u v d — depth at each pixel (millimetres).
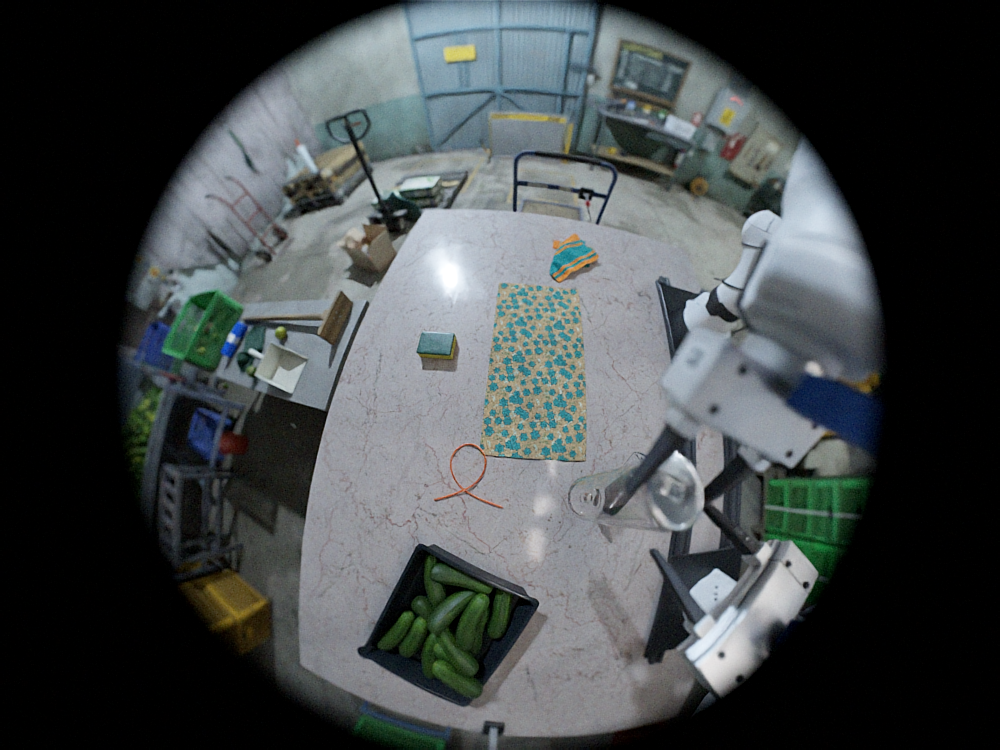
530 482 482
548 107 2012
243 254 1918
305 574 378
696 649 65
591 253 694
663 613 311
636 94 1511
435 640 316
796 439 74
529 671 306
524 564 416
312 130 2020
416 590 388
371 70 1414
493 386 557
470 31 1070
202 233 1212
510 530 445
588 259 690
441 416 536
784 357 65
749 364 74
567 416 528
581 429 517
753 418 82
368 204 2275
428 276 692
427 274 696
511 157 2632
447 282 680
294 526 1059
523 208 1760
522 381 560
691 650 66
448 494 474
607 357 584
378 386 564
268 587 856
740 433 88
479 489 478
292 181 1844
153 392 654
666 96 1410
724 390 83
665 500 127
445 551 417
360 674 276
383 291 678
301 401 617
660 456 120
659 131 1683
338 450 504
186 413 1314
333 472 484
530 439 512
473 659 279
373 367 583
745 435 87
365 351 602
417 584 394
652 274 698
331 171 1941
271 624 727
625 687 260
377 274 1769
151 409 585
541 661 317
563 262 684
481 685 248
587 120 2106
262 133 1324
